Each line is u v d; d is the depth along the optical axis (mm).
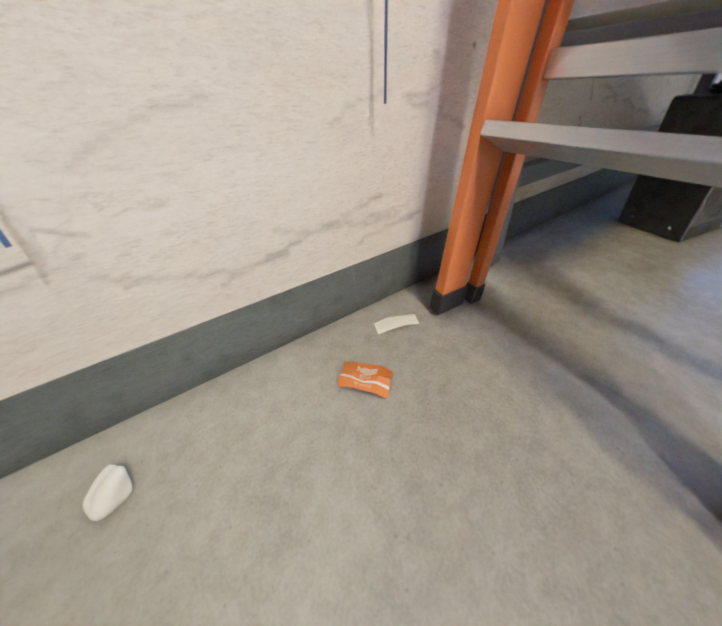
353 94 396
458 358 473
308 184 415
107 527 308
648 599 249
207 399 431
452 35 443
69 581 275
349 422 392
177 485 338
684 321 517
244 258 408
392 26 387
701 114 662
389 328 532
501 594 255
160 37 272
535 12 346
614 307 557
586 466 335
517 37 348
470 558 275
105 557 288
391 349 495
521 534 288
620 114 869
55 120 258
